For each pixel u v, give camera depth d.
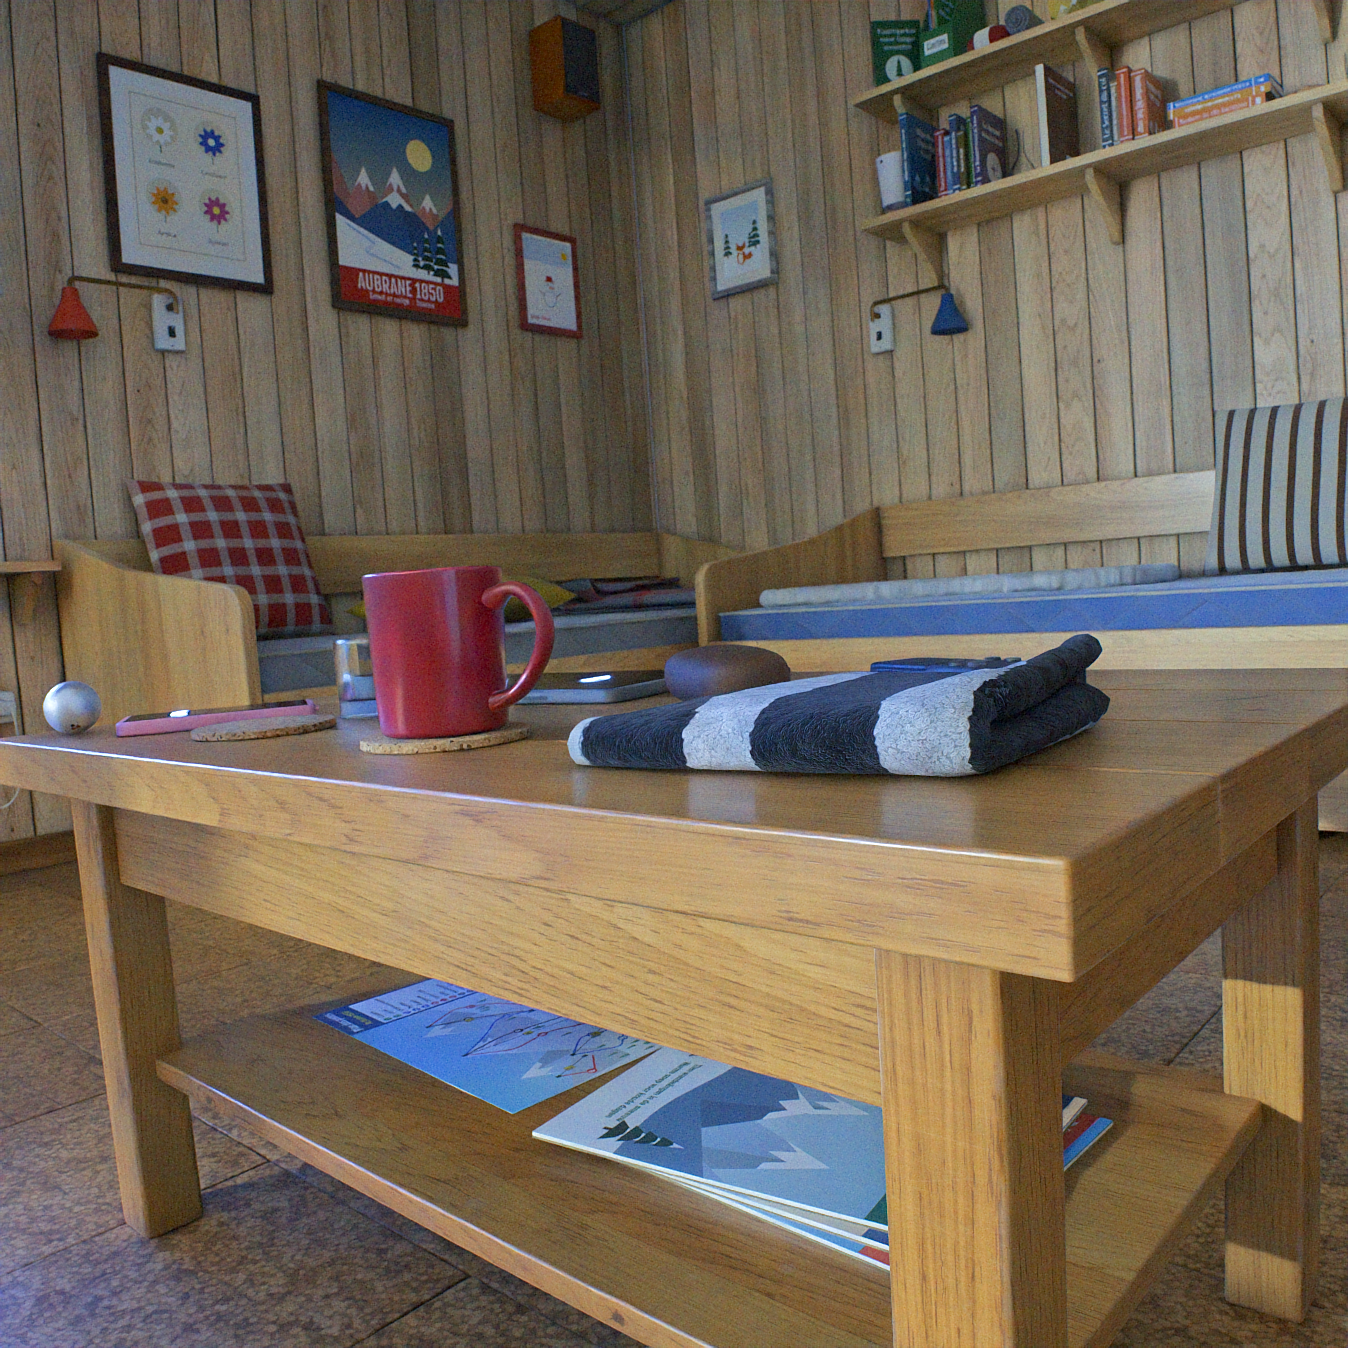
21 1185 1.008
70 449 2.487
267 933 1.808
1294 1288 0.705
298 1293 0.824
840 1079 0.437
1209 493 2.700
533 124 3.510
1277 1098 0.703
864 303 3.309
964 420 3.138
